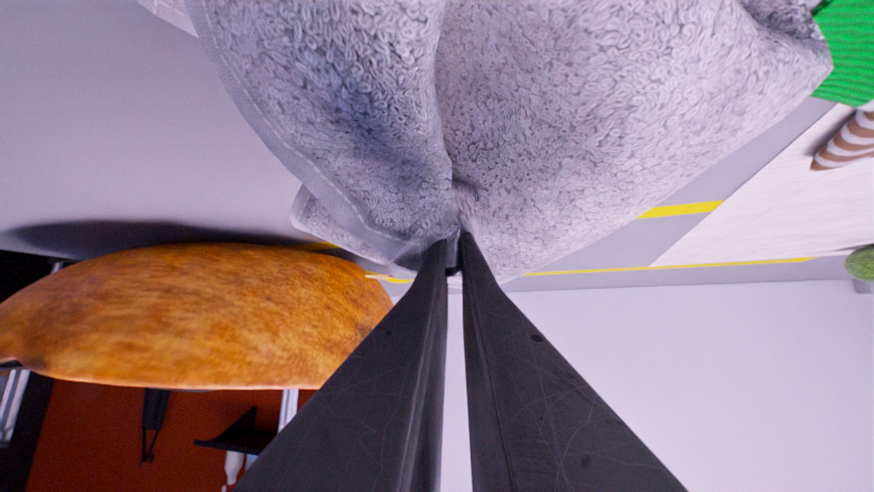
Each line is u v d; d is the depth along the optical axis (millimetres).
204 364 199
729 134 60
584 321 694
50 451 2357
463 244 88
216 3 52
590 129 59
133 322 200
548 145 68
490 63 67
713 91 52
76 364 187
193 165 163
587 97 55
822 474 526
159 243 312
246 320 219
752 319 602
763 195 202
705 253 362
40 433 2448
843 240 310
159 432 2035
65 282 224
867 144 124
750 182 183
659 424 610
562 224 81
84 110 121
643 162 62
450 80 80
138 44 93
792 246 332
